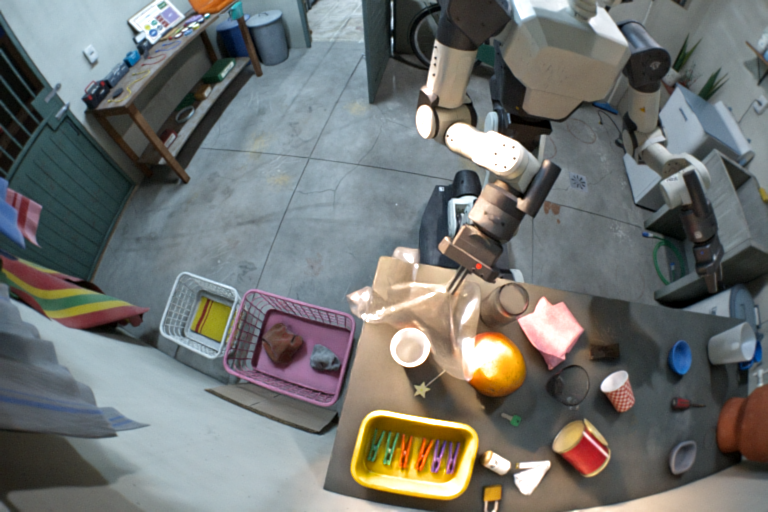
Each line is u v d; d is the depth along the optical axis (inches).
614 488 17.15
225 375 53.59
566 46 15.93
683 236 62.60
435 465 20.26
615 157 78.25
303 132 82.00
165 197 73.99
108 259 65.40
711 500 9.11
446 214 61.46
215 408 32.93
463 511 18.23
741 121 38.03
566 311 25.16
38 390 5.02
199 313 58.55
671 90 64.53
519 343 24.75
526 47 17.34
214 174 76.60
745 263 31.70
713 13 36.77
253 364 54.31
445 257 57.36
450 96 23.38
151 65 52.30
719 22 35.77
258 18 83.30
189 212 71.27
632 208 69.72
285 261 64.76
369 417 20.75
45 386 5.56
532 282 61.50
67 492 4.96
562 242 65.51
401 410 22.64
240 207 71.32
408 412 22.55
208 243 67.05
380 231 67.56
